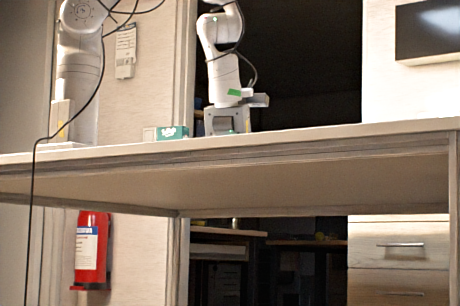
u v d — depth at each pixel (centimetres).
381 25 349.3
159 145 164.4
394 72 343.3
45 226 433.9
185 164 161.3
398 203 271.6
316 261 666.8
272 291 618.0
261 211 305.1
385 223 302.0
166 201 288.0
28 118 444.8
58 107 186.3
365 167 179.9
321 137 143.1
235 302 865.9
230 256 467.7
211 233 447.7
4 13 467.2
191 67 419.3
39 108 440.4
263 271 892.1
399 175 193.2
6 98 457.7
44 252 432.1
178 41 415.6
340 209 286.2
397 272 297.2
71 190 254.0
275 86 972.8
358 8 677.0
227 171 194.0
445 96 329.2
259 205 295.7
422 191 229.6
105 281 415.2
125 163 171.5
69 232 431.3
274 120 1034.5
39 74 443.6
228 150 155.6
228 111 205.2
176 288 324.0
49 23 445.4
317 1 661.9
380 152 137.4
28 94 447.1
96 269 410.3
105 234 415.5
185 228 407.3
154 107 417.8
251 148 152.6
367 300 302.7
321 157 143.8
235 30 201.9
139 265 411.4
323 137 142.8
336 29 737.2
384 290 299.3
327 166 179.9
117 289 418.0
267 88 984.6
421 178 198.1
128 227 418.6
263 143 150.0
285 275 999.4
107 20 444.3
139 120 422.7
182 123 411.7
